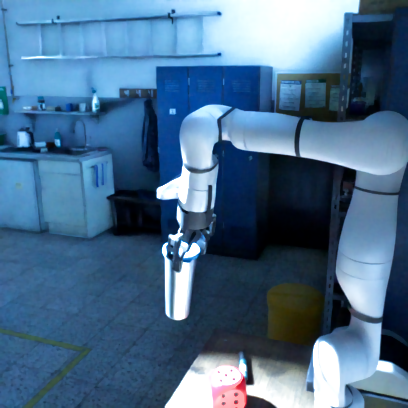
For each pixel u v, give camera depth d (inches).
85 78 190.78
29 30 194.17
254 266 158.64
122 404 91.28
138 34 177.83
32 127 204.86
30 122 206.14
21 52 198.34
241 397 41.89
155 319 123.57
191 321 122.58
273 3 158.02
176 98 157.16
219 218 163.12
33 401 92.06
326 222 171.17
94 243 180.58
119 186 198.53
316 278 149.16
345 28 79.08
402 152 24.62
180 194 34.01
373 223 28.06
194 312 127.31
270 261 163.01
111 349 109.84
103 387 96.31
